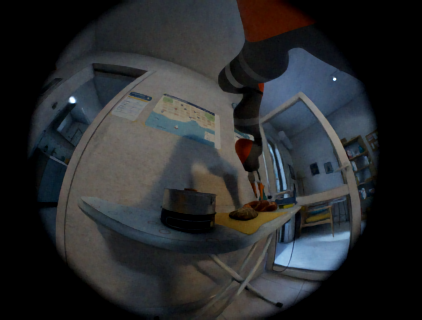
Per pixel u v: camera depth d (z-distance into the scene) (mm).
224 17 406
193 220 167
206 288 237
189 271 285
